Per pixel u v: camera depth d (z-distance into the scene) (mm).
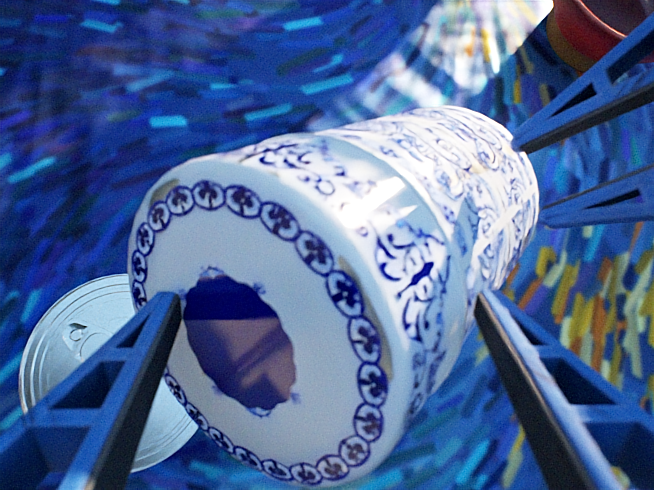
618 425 76
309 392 94
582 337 382
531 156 415
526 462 359
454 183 120
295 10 435
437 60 431
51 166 390
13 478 72
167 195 100
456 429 361
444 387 368
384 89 422
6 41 413
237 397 108
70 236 378
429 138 132
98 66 412
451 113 166
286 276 88
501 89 428
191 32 424
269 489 345
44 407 77
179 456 347
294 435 102
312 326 88
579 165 416
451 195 114
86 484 65
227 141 403
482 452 359
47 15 420
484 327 105
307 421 98
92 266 374
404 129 133
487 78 430
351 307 82
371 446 91
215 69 417
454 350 109
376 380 85
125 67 413
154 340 93
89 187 388
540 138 120
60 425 74
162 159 397
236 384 106
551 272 393
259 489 345
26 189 385
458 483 353
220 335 104
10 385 351
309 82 420
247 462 115
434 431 360
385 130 128
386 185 98
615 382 376
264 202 86
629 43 108
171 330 102
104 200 386
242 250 93
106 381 90
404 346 82
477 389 369
